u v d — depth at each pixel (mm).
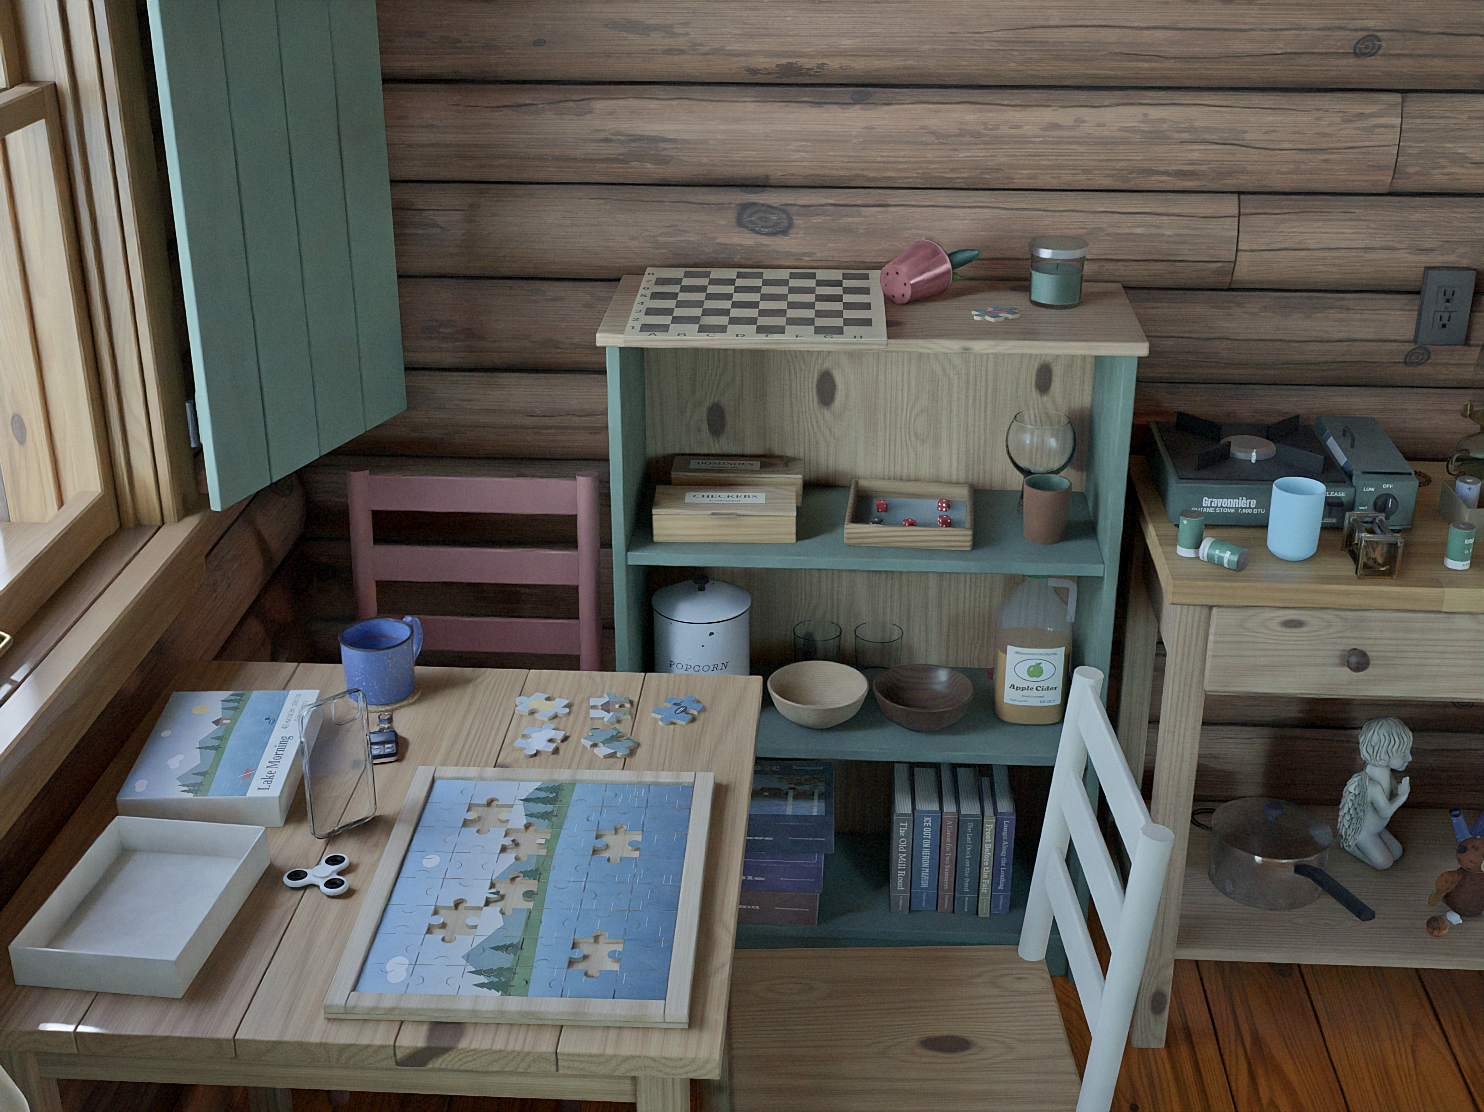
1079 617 2974
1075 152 2765
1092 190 2825
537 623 2806
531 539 3105
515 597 3119
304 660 3127
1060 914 2163
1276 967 3031
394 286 2711
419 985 1785
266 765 2108
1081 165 2777
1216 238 2804
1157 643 3113
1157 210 2802
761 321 2585
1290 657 2537
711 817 2082
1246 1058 2823
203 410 2372
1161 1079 2778
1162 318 2863
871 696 3000
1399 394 2911
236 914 1911
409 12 2748
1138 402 2930
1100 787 3210
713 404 2935
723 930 1885
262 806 2053
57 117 2193
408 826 2036
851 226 2830
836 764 3187
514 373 2986
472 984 1786
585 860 1983
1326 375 2888
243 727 2189
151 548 2348
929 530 2731
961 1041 2157
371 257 2645
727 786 2144
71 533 2263
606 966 1820
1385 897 2899
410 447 3034
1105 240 2815
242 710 2228
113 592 2227
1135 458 2920
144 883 1958
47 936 1859
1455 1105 2725
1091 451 2877
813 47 2731
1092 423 2874
